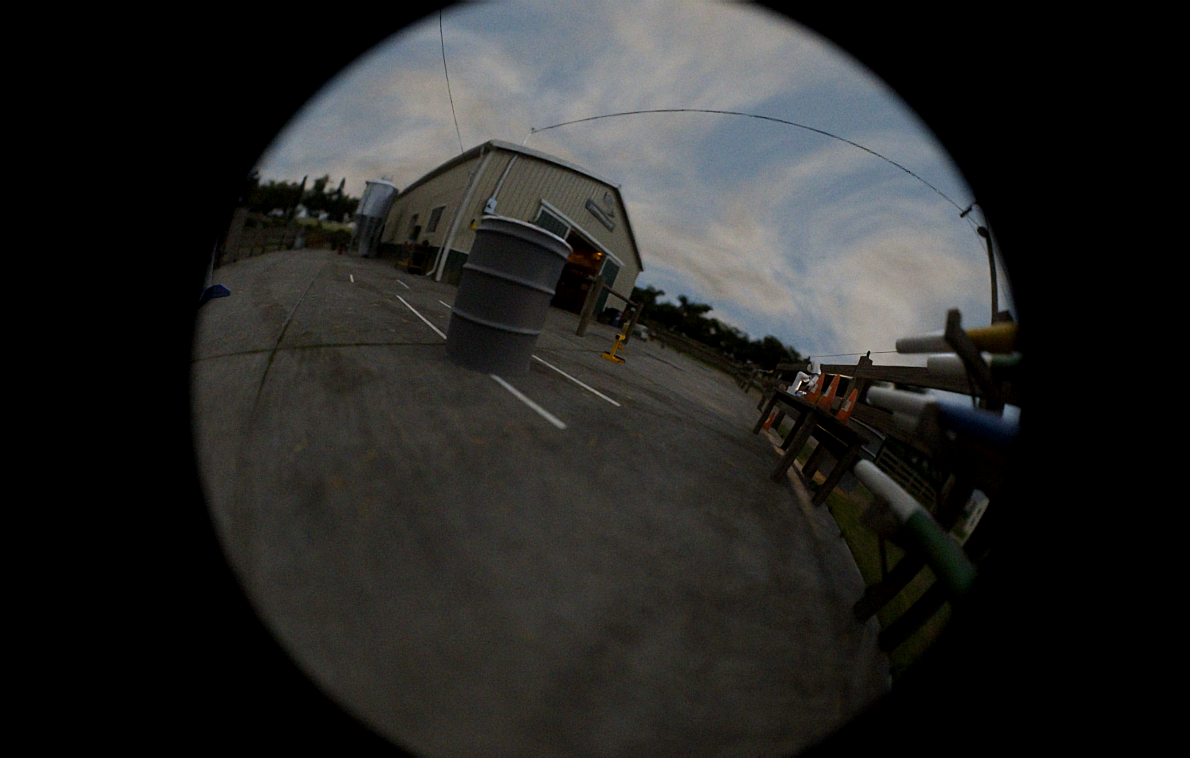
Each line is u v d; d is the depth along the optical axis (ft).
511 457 2.524
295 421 1.100
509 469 2.339
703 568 1.914
